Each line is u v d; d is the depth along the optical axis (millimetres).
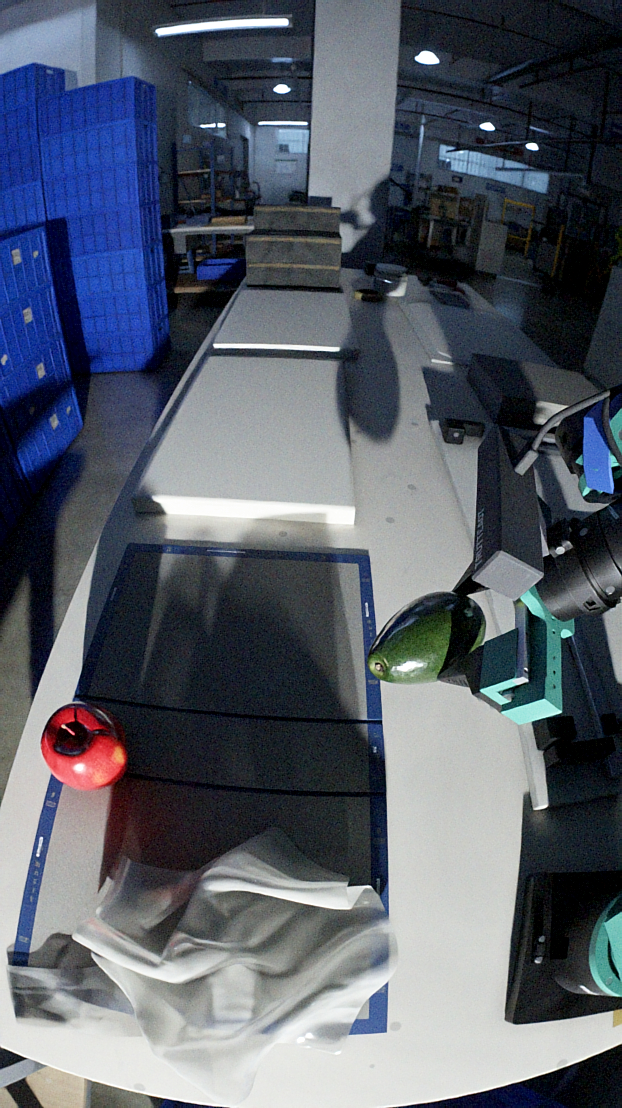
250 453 675
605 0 954
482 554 221
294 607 505
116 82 1436
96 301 2414
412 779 370
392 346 1093
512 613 490
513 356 1117
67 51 1769
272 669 449
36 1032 177
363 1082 172
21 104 1428
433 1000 224
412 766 379
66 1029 187
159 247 2461
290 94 7184
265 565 548
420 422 810
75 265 2234
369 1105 154
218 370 892
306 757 384
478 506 255
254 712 415
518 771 369
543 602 265
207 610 498
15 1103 279
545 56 1804
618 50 1862
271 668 450
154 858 310
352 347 1006
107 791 349
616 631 468
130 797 347
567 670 433
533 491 245
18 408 1625
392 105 1999
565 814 332
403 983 238
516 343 1210
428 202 7490
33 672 1251
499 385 809
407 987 235
